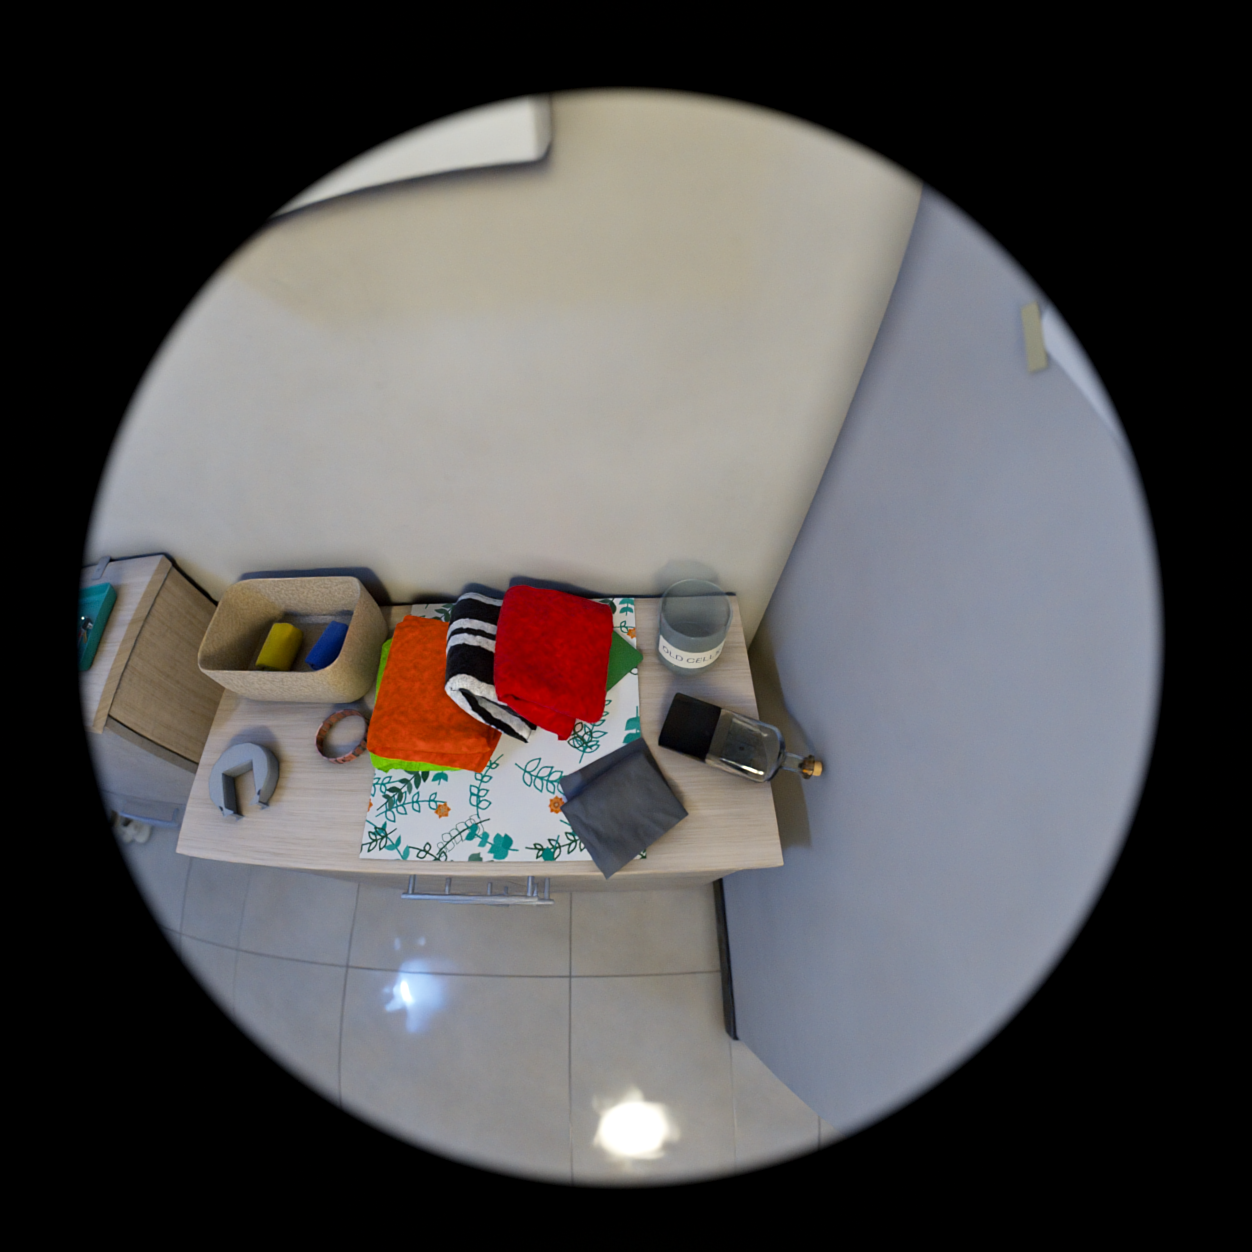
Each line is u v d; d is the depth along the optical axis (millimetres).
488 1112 957
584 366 418
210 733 601
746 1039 887
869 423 419
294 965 1115
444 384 426
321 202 281
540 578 680
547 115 234
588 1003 1091
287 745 594
